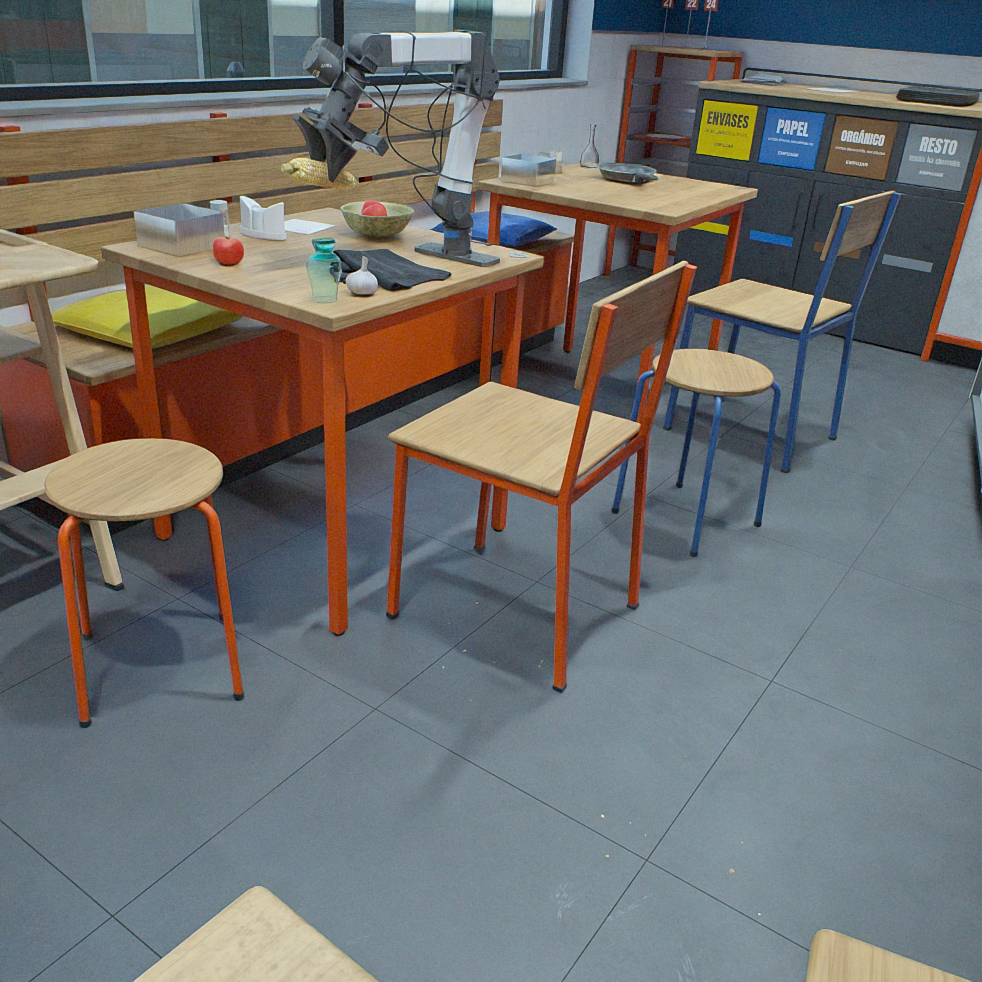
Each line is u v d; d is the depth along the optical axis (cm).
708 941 143.8
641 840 160.5
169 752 172.3
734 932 145.5
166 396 234.7
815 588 235.5
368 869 151.9
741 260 439.0
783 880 154.8
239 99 275.3
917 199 387.5
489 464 182.6
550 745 179.8
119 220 251.8
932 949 144.9
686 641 212.3
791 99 402.1
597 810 166.0
